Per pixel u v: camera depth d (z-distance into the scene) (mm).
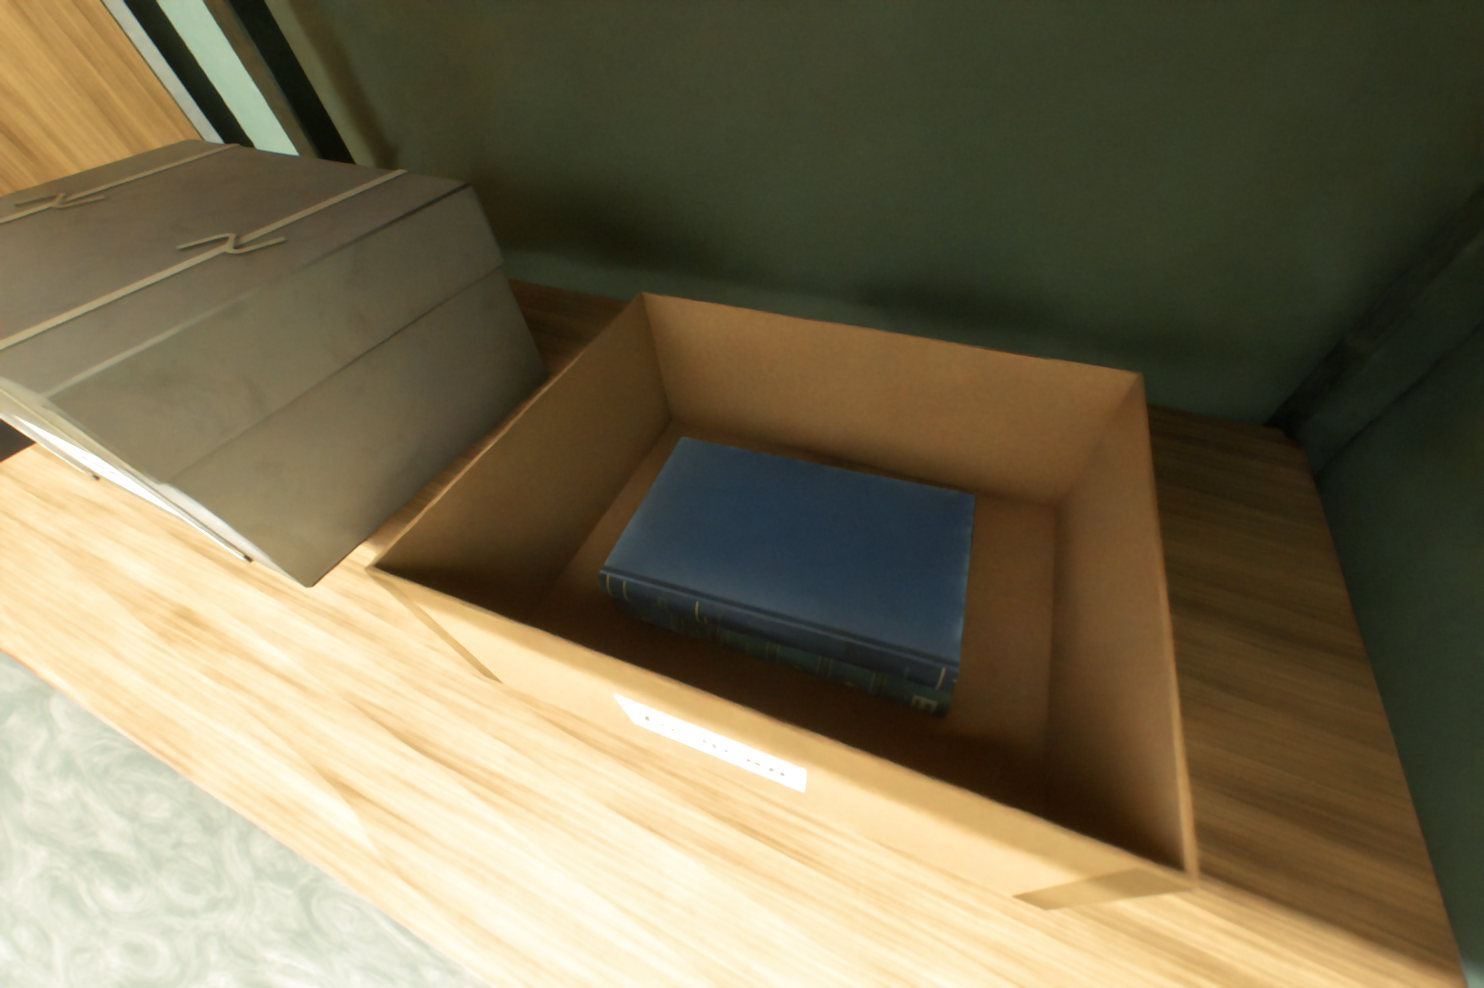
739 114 554
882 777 206
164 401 313
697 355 456
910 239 578
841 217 589
